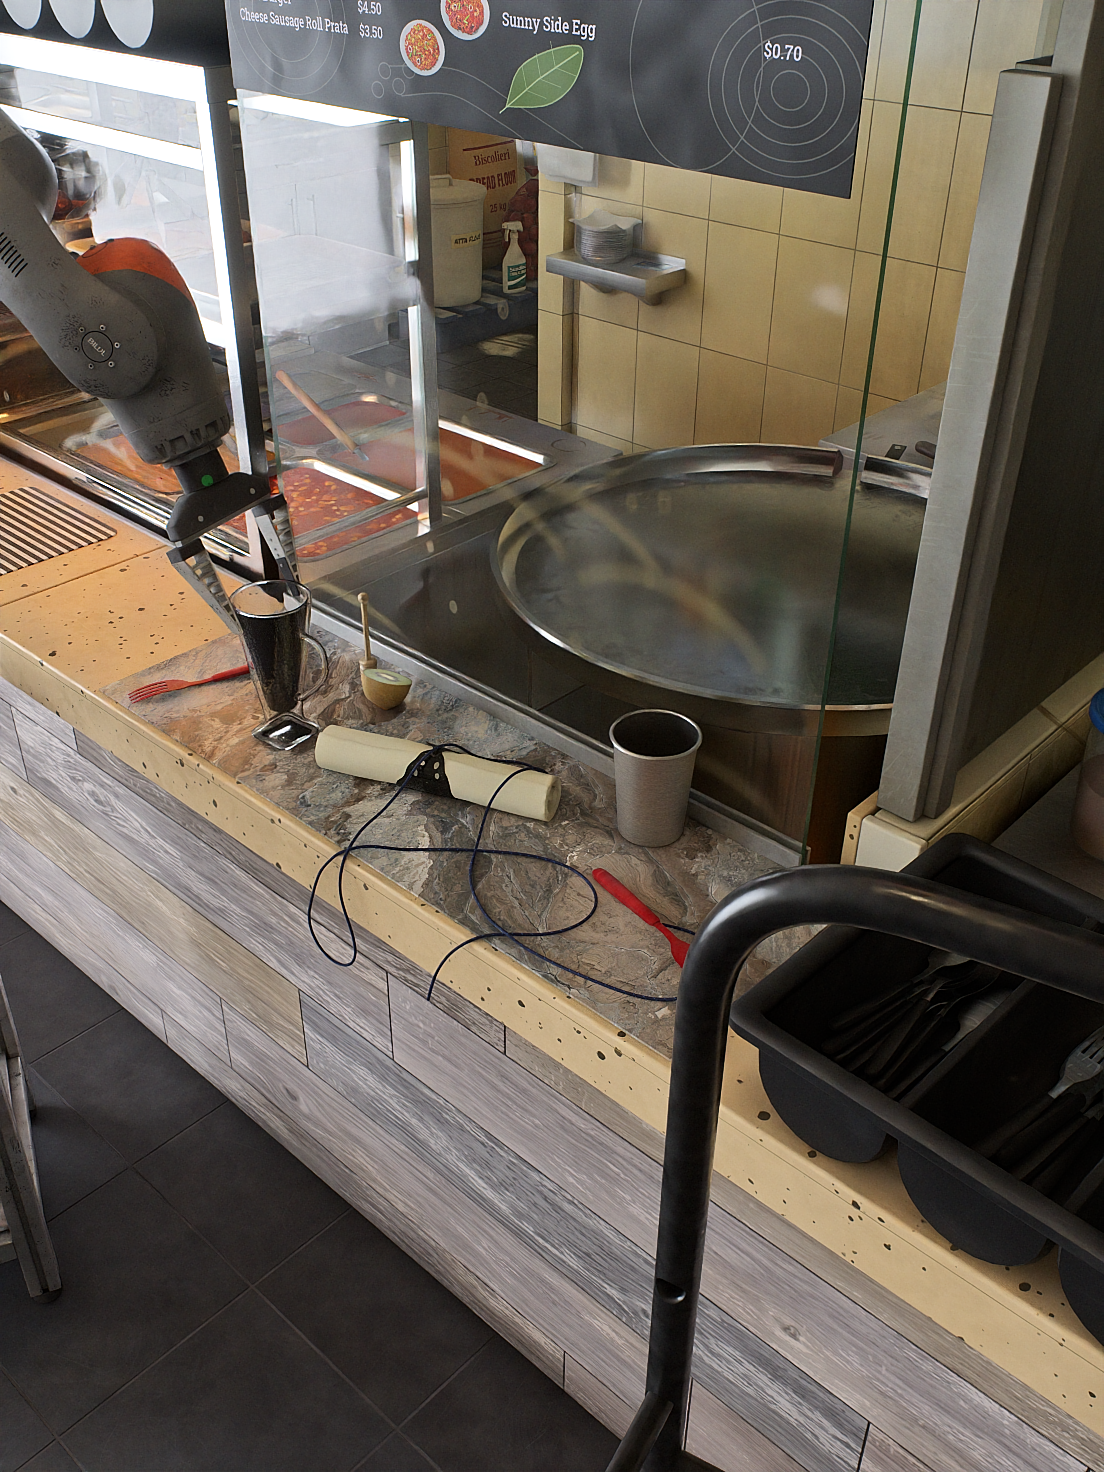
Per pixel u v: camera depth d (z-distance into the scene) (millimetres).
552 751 1485
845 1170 1024
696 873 1312
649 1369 924
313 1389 1782
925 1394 1270
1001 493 1105
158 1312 1873
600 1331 1651
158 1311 1875
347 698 1573
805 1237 1300
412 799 1410
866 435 2281
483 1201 1725
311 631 1705
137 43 1561
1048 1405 1162
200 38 1589
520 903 1274
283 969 1857
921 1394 1274
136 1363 1811
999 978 1192
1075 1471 1172
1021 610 1305
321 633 1701
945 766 1246
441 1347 1833
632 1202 1486
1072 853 1313
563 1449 1718
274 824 1401
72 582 1817
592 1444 1724
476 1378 1796
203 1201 2026
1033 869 1163
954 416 1082
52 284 1227
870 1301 1271
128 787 1970
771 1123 1061
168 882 2008
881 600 1747
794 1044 993
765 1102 1078
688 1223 827
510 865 1320
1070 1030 1119
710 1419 1556
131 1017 2339
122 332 1241
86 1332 1848
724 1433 1547
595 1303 1632
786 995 1047
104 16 1605
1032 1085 1076
